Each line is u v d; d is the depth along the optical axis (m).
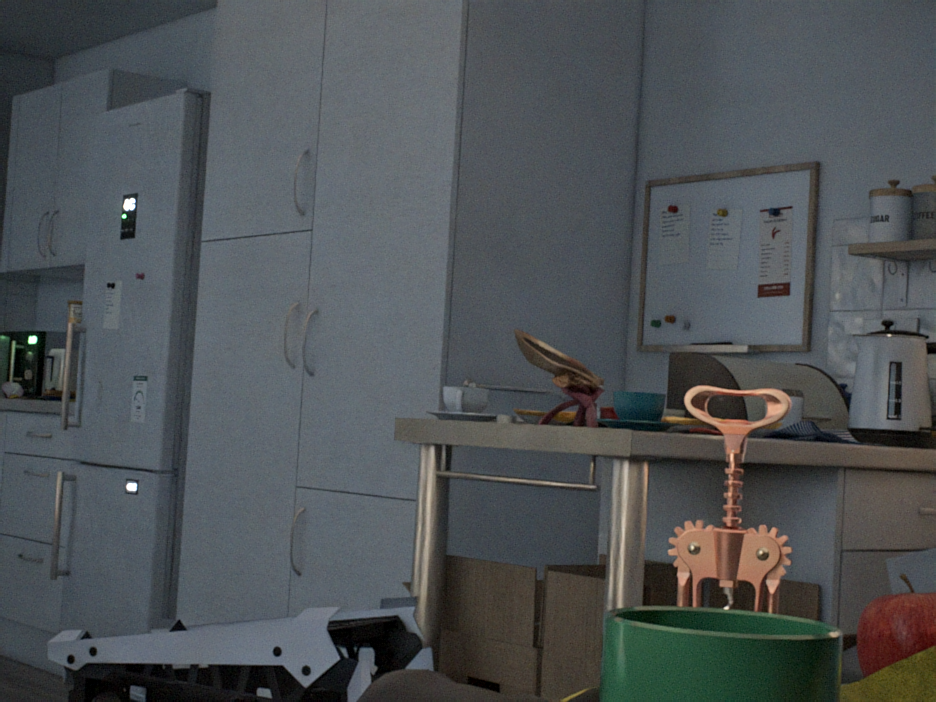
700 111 4.171
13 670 5.607
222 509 4.682
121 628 4.974
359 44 4.316
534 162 4.118
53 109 6.473
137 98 6.181
